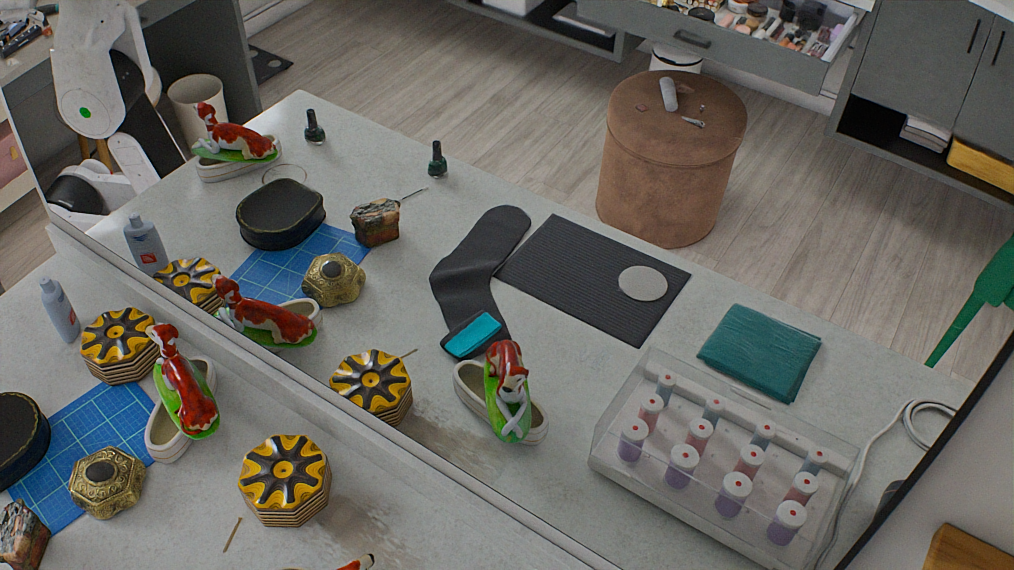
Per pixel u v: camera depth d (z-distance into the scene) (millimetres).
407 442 995
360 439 1037
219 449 1074
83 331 1139
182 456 1065
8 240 2582
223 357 1147
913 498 547
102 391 1130
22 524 915
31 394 1125
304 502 973
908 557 587
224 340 1128
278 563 965
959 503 523
